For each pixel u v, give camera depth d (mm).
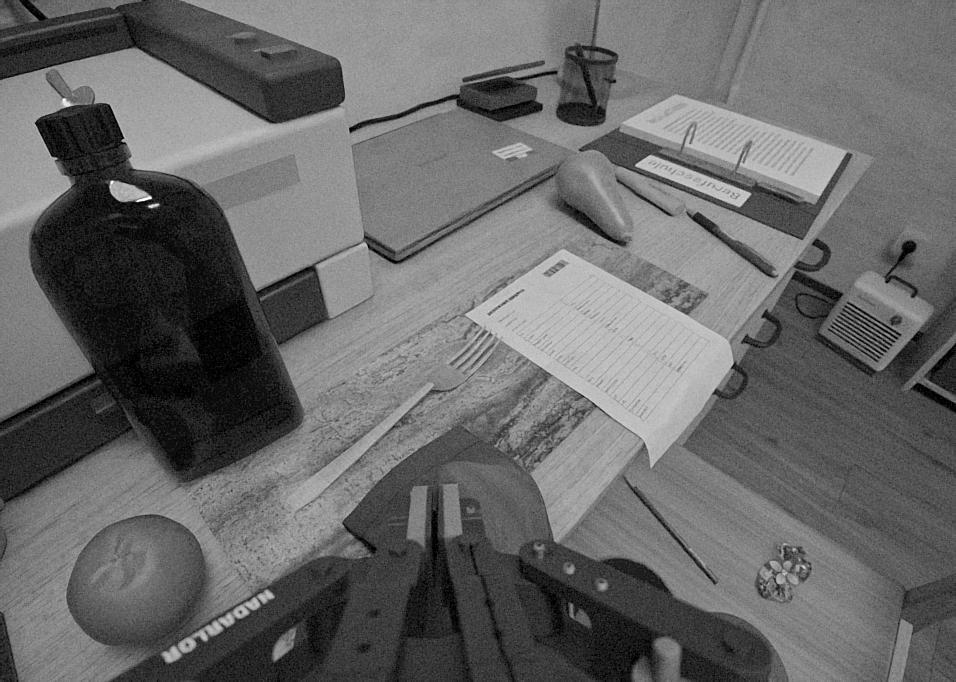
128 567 222
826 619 535
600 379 384
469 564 116
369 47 661
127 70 361
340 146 332
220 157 276
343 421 344
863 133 1392
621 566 490
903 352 1523
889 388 1407
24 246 225
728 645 84
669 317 440
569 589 106
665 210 576
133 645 223
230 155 280
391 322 420
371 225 487
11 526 277
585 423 357
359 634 86
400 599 96
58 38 361
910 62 1227
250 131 286
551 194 591
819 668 500
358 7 617
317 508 298
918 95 1252
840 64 1344
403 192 536
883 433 1288
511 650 81
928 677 874
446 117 694
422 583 121
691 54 1383
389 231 481
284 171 311
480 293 449
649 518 614
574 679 82
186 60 337
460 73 805
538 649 89
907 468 1212
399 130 654
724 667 81
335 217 362
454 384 368
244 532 285
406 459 324
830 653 510
